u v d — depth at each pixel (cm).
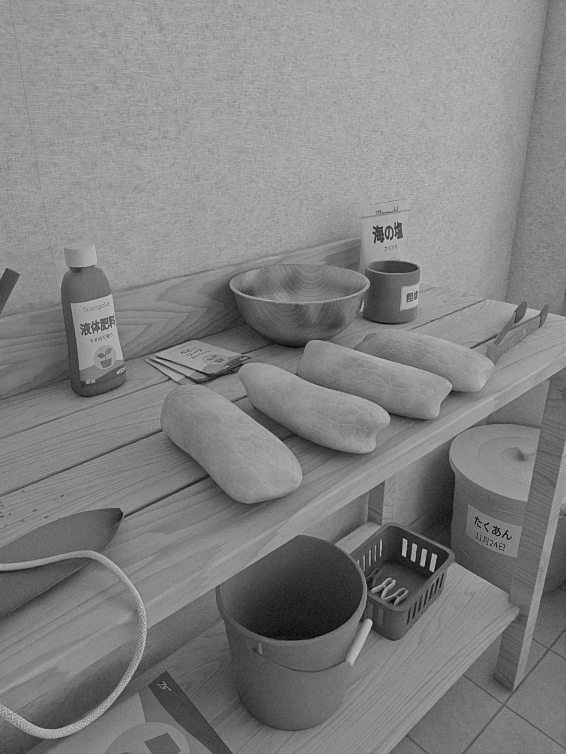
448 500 179.9
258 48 89.8
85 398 76.5
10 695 39.3
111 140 78.8
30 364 77.5
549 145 146.9
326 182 107.5
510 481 144.0
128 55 77.0
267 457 55.5
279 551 107.7
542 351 88.7
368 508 144.9
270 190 99.4
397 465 64.4
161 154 84.2
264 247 102.1
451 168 131.9
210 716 99.7
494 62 131.0
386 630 112.6
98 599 45.8
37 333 76.9
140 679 106.2
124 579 46.0
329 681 93.5
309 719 96.2
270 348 90.9
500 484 143.0
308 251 105.6
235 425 58.6
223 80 87.4
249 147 94.0
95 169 78.5
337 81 102.2
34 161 73.2
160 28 78.8
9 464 62.9
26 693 40.1
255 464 54.5
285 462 56.0
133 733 88.5
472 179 138.7
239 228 97.3
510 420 176.9
